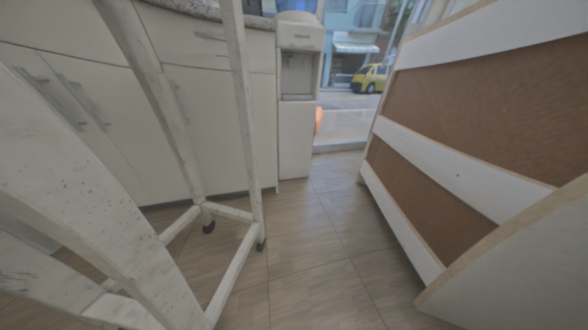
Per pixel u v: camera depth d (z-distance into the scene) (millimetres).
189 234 797
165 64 601
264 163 917
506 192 389
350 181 1248
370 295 611
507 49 426
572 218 344
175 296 263
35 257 354
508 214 385
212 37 566
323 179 1257
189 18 562
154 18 549
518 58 422
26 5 518
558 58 377
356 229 855
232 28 320
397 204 730
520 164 390
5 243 330
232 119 747
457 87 525
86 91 603
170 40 576
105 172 161
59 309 401
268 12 1010
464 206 470
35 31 537
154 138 708
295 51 860
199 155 792
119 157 717
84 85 595
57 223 147
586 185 322
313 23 801
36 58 559
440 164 522
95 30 545
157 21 552
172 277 249
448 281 490
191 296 298
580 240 363
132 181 778
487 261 427
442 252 522
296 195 1075
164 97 490
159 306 240
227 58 631
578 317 455
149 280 218
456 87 528
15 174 130
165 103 495
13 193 131
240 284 617
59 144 140
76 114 627
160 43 575
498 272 437
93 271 687
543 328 498
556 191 341
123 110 642
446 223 512
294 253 724
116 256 181
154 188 820
